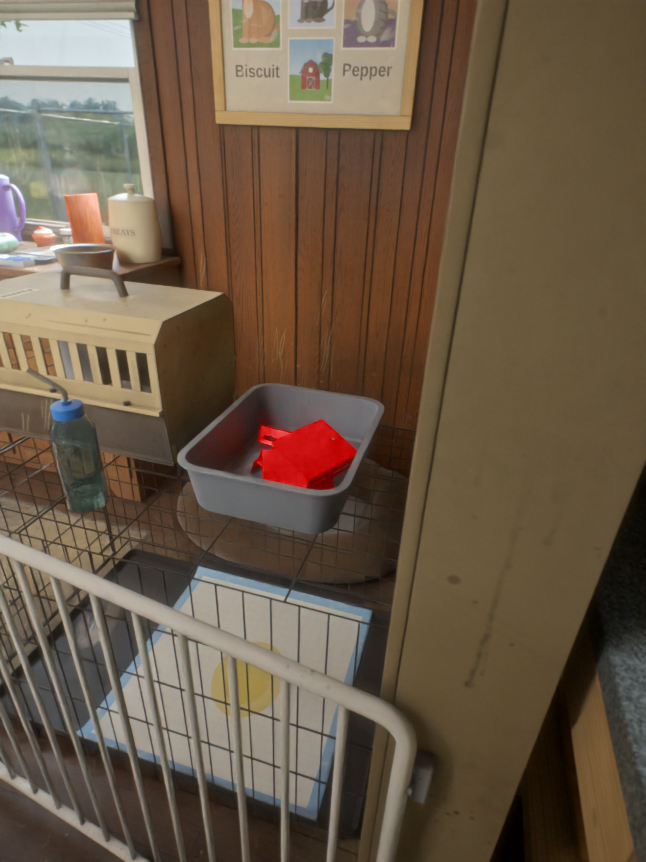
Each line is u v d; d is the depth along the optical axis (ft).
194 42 5.129
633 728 1.100
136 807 3.405
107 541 5.643
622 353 0.912
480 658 1.345
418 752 1.578
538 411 1.002
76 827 3.166
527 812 2.256
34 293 3.264
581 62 0.752
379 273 5.631
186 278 6.323
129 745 2.335
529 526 1.124
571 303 0.899
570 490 1.059
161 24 5.141
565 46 0.749
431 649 1.381
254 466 3.199
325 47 4.811
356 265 5.662
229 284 6.196
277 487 2.553
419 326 5.771
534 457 1.048
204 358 3.383
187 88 5.338
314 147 5.246
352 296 5.833
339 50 4.790
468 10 4.424
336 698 1.502
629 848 1.029
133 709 3.920
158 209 6.006
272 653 1.610
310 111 5.085
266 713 3.932
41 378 2.524
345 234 5.546
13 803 3.403
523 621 1.249
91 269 3.257
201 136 5.513
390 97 4.842
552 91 0.776
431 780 1.645
